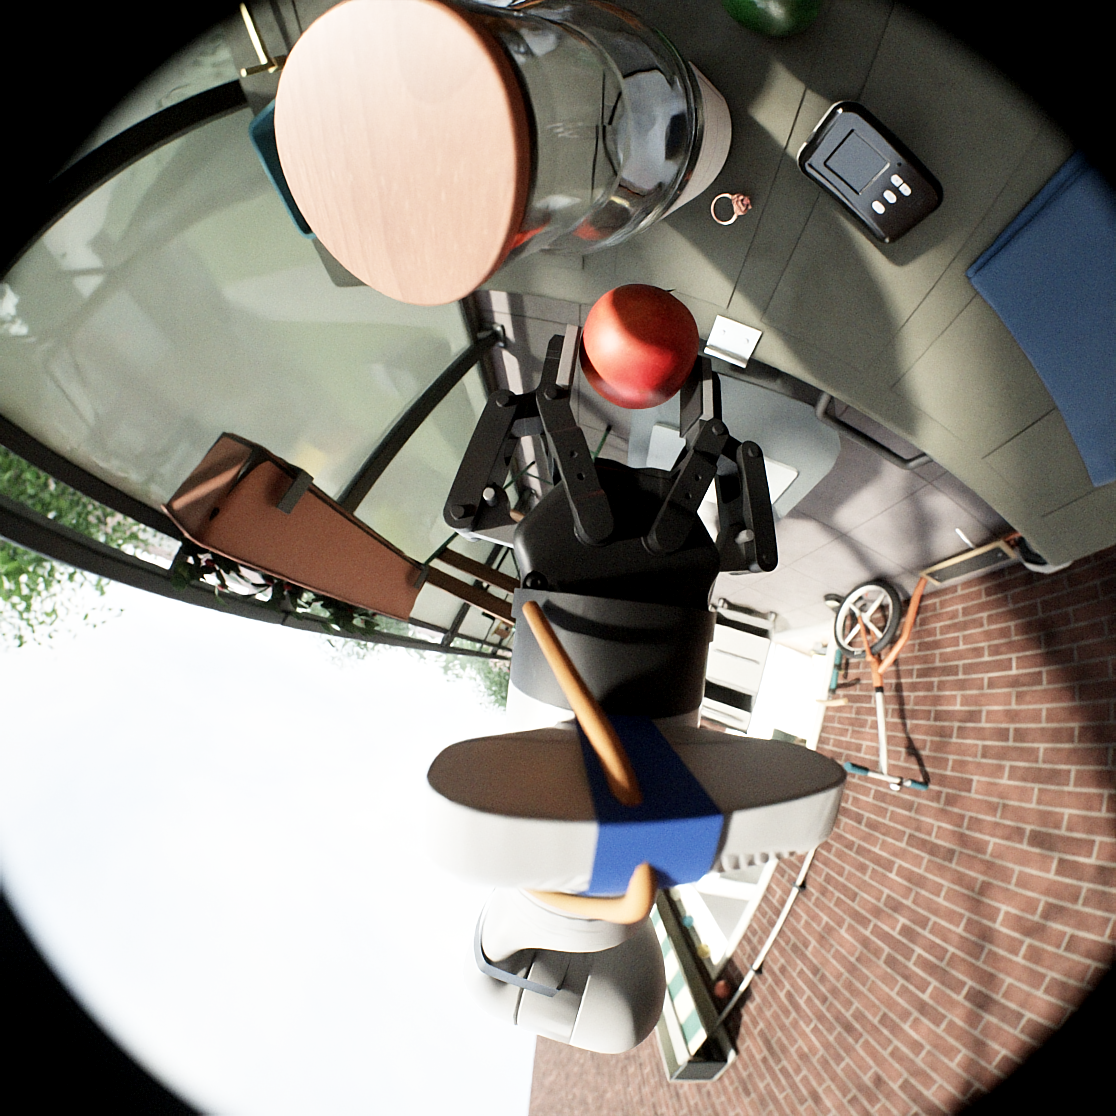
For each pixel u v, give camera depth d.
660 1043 0.639
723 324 0.225
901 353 0.165
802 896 0.889
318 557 0.439
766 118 0.074
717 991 0.789
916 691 0.915
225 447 0.289
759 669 1.793
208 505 0.251
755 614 2.115
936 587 0.961
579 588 0.103
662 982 0.081
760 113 0.072
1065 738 0.286
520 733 0.065
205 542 0.248
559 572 0.104
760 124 0.079
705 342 0.523
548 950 0.091
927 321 0.132
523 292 0.268
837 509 0.941
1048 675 0.404
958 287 0.097
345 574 0.512
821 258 0.141
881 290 0.136
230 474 0.270
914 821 0.656
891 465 0.683
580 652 0.080
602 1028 0.061
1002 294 0.075
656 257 0.195
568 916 0.072
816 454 0.524
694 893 1.735
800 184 0.104
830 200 0.103
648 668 0.078
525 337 0.853
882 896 0.585
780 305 0.188
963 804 0.518
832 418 0.272
